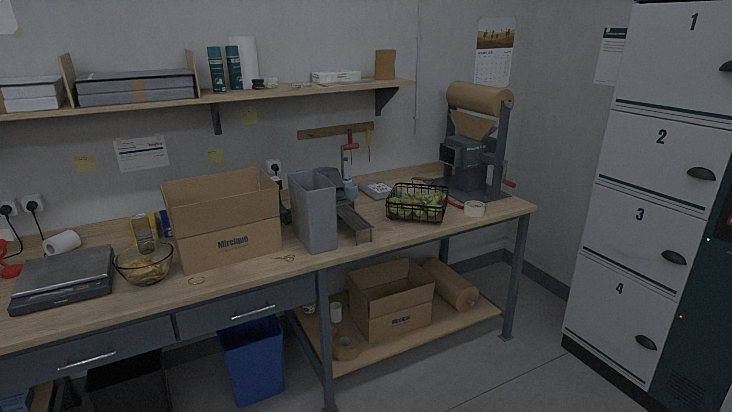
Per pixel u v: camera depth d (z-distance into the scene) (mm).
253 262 1729
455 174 2446
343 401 2183
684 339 1848
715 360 1753
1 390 1370
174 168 2043
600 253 2137
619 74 1877
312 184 1938
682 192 1741
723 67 1520
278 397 2212
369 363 2195
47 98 1500
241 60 1881
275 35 2035
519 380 2295
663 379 1969
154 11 1783
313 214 1702
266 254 1783
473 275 3247
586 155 2580
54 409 1969
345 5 2135
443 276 2628
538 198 2981
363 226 1837
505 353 2483
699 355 1805
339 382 2299
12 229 1776
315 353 2503
